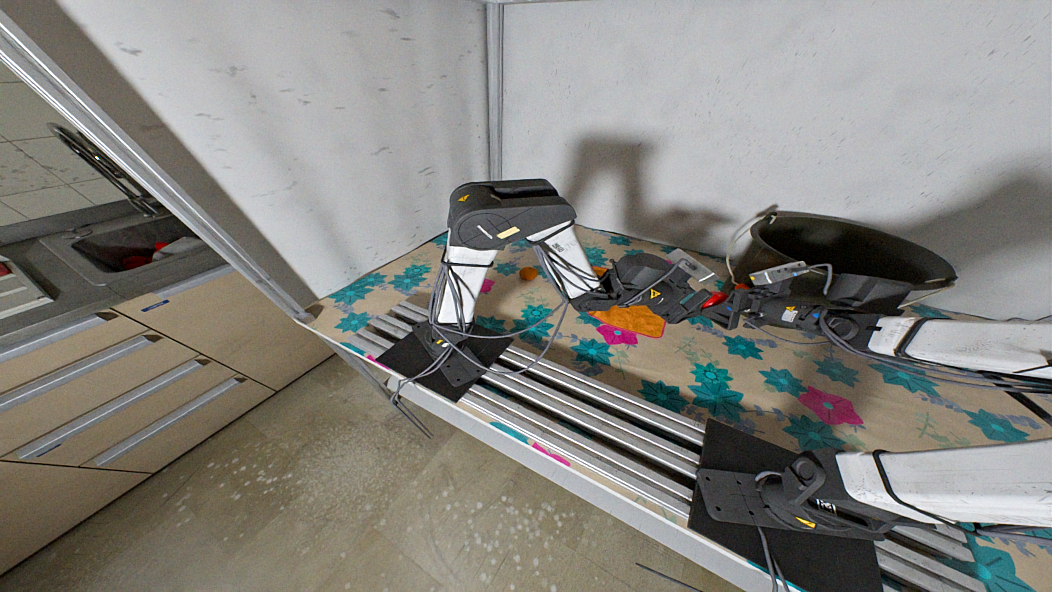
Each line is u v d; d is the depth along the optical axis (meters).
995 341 0.244
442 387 0.528
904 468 0.266
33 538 0.854
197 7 0.387
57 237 0.927
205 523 1.004
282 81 0.495
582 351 0.646
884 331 0.325
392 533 0.988
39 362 0.688
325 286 0.765
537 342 0.665
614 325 0.705
